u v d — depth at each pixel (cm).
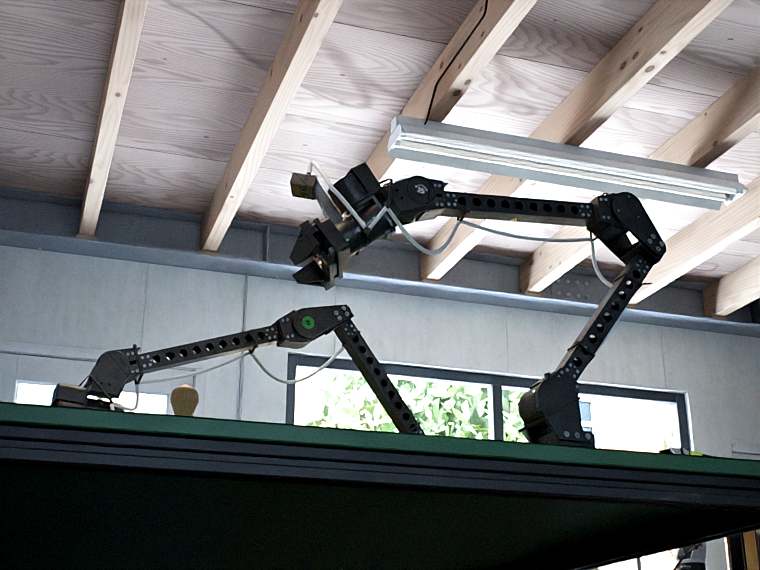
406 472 111.7
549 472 115.7
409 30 406.5
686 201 473.4
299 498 136.0
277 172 514.5
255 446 107.2
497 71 432.4
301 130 477.1
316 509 143.5
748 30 405.8
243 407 550.2
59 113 464.1
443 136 420.7
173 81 440.1
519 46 416.1
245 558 190.5
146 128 475.9
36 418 100.8
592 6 392.3
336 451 109.5
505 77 436.5
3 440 101.0
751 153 495.4
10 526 157.8
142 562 196.2
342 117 466.5
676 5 376.3
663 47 381.6
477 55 387.1
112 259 555.0
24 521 153.5
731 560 378.7
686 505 121.6
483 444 113.5
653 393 635.8
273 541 171.1
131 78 438.1
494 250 601.1
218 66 429.7
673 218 561.2
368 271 587.5
